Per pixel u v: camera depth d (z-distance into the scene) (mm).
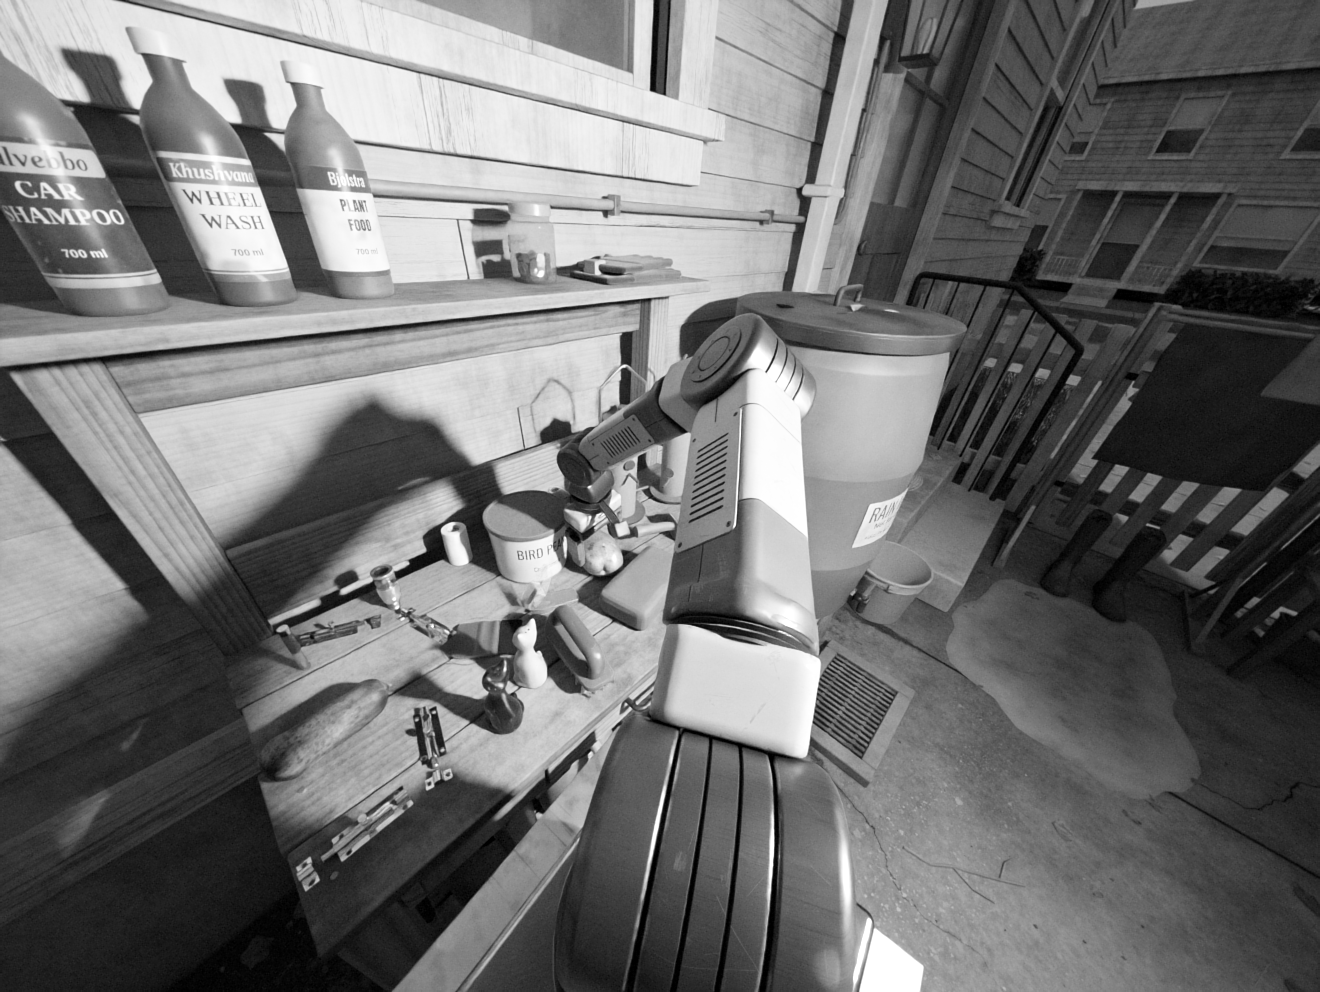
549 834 546
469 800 526
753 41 1007
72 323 395
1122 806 1363
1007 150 2706
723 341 400
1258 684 1783
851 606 1991
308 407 698
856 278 2040
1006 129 2547
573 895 176
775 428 343
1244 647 1946
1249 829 1331
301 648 684
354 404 742
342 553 761
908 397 958
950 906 1135
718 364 384
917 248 2318
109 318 416
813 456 1018
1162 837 1299
